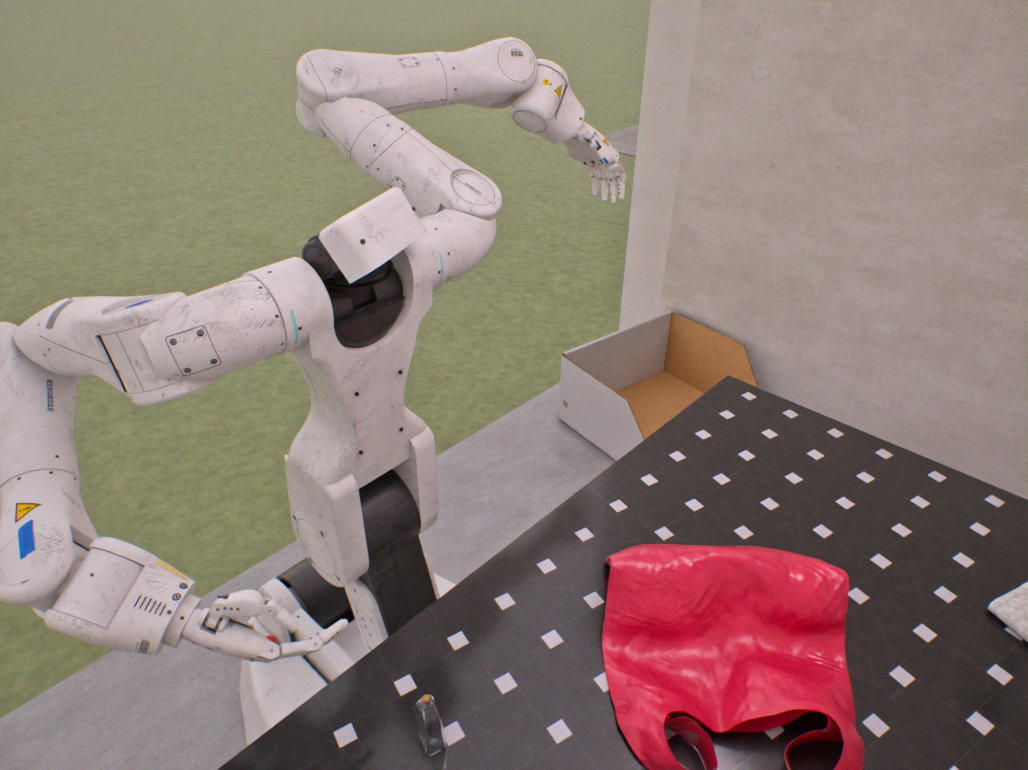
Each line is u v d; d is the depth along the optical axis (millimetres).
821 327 2444
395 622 1150
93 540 761
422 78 1022
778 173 2331
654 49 2466
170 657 1815
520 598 979
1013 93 1807
